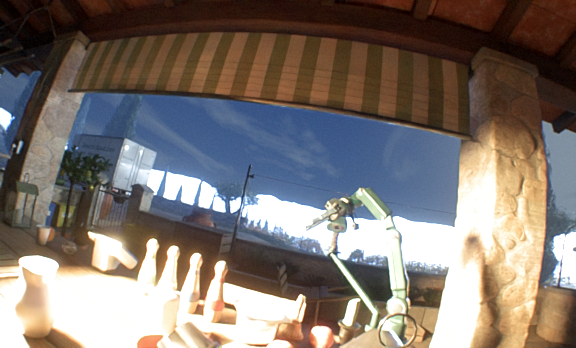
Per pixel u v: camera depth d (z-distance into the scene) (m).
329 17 1.280
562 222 6.809
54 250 0.897
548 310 2.358
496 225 0.896
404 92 1.214
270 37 1.384
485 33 1.192
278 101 1.285
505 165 0.935
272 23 1.350
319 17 1.288
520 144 0.935
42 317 0.360
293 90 1.300
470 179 1.145
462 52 1.155
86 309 0.571
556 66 1.036
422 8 1.138
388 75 1.239
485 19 1.110
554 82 1.023
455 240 1.179
